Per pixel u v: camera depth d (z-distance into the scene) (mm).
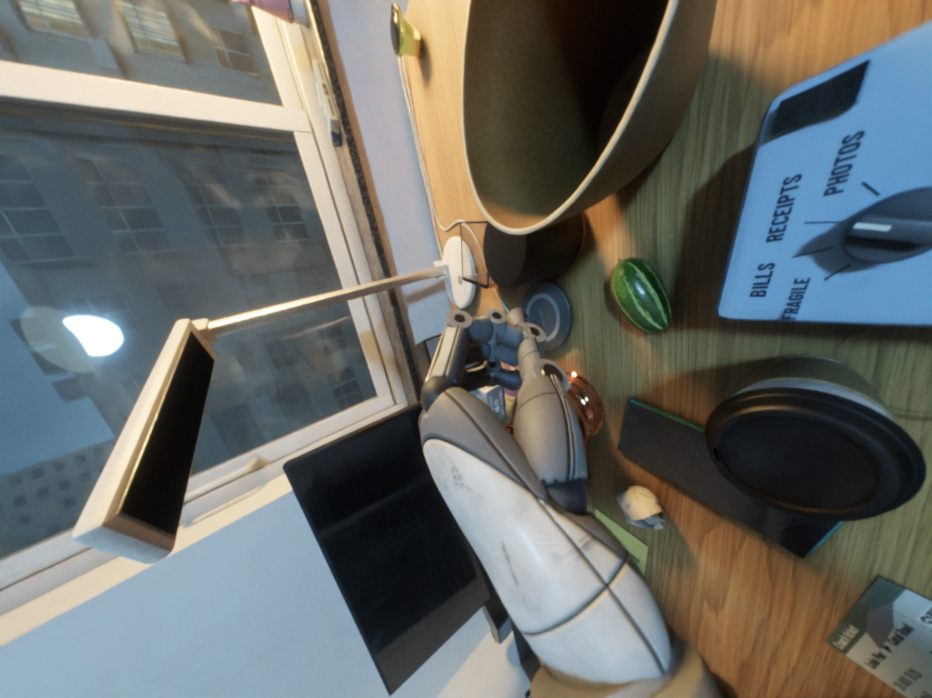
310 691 527
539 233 222
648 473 280
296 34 486
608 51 181
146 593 374
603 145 220
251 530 441
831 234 106
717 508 224
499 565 75
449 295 556
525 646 613
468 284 470
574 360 325
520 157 204
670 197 194
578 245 260
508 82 177
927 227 82
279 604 478
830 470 106
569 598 61
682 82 109
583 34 170
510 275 247
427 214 573
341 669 562
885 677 170
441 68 383
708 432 145
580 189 118
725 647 262
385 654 459
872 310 103
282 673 493
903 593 153
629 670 56
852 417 99
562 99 198
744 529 216
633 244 226
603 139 218
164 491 161
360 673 590
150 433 168
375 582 430
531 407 91
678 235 197
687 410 228
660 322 204
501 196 194
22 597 371
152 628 381
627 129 99
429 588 490
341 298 392
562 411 87
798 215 112
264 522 451
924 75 83
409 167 538
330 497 374
